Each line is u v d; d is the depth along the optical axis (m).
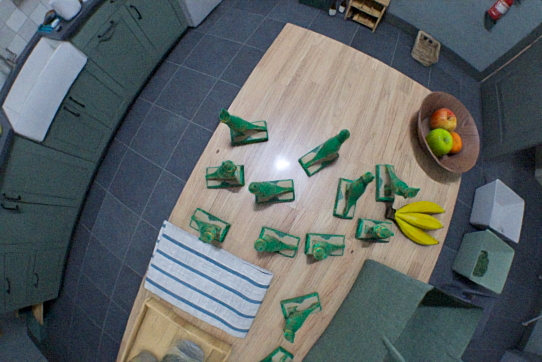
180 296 0.446
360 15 1.599
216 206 0.493
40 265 0.913
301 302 0.434
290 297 0.453
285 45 0.574
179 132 1.455
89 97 1.023
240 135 0.498
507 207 1.254
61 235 1.117
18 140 0.614
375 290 0.351
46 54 0.774
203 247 0.468
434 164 0.508
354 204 0.474
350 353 0.287
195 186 0.501
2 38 0.422
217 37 1.613
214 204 0.493
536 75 0.780
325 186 0.500
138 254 1.298
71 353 1.062
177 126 1.464
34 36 0.647
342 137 0.388
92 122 1.129
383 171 0.487
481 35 1.128
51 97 0.732
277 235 0.463
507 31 0.887
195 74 1.543
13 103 0.673
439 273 1.253
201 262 0.462
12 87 0.621
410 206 0.462
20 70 0.639
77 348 1.087
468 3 0.967
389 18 1.609
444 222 0.479
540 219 1.279
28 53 0.639
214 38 1.611
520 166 1.397
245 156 0.514
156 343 0.417
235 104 0.539
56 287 1.085
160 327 0.428
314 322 0.440
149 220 1.343
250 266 0.459
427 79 1.543
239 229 0.483
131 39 1.103
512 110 1.091
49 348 1.031
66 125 0.932
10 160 0.587
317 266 0.467
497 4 0.737
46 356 0.922
